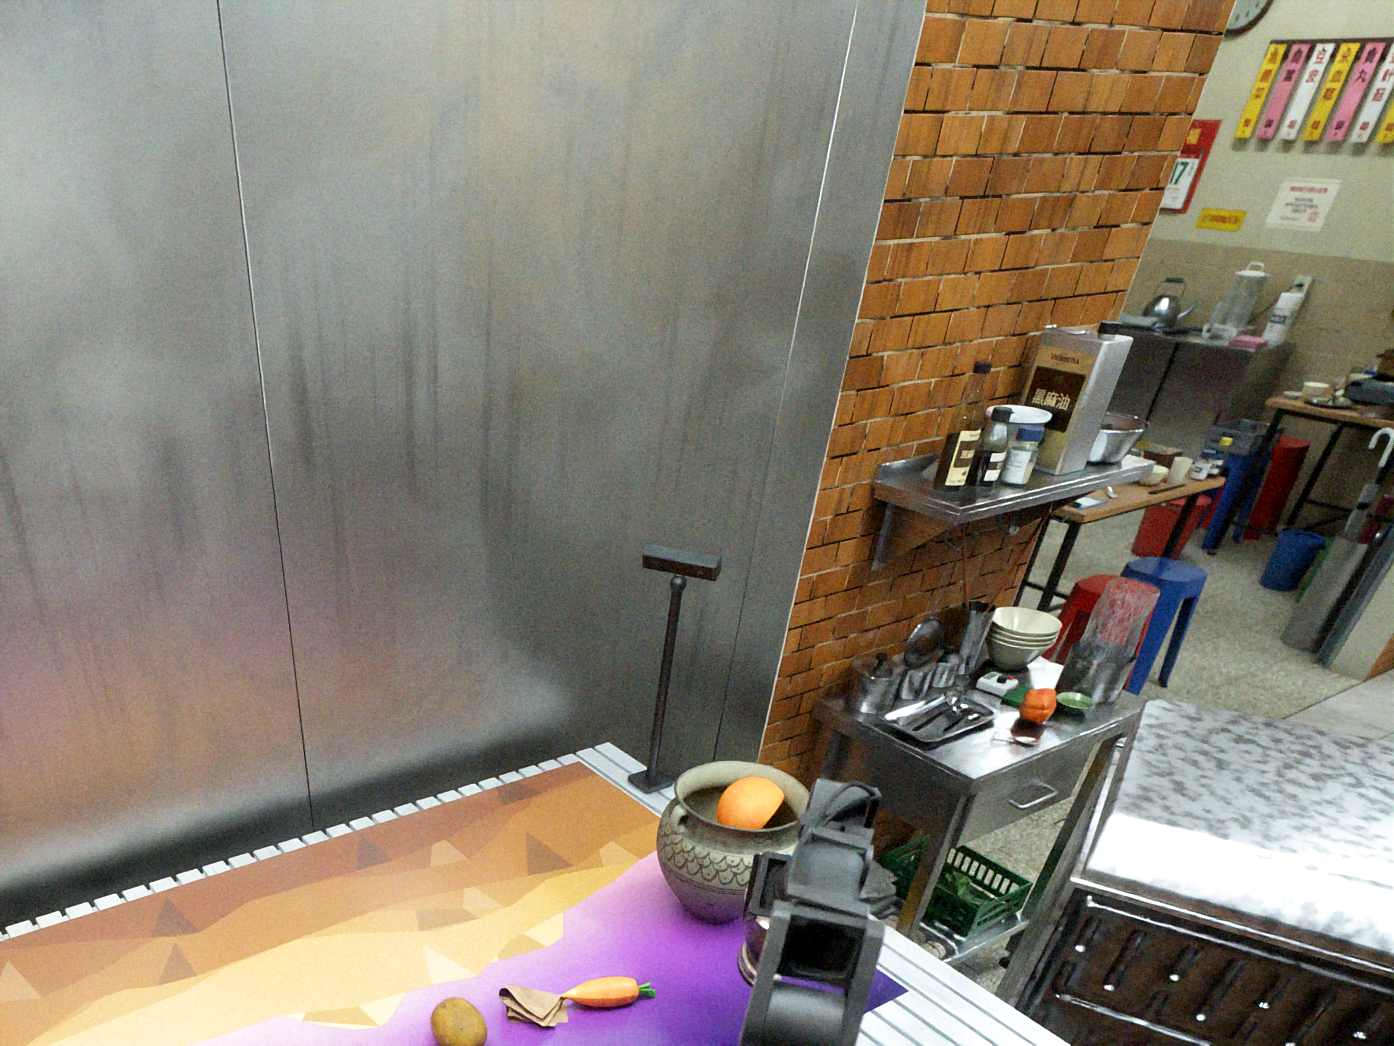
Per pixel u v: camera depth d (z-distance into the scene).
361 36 1.178
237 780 1.658
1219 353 5.662
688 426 1.739
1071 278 2.034
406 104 1.241
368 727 1.738
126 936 1.497
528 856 1.672
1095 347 1.958
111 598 1.386
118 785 1.550
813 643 2.254
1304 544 5.058
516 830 1.730
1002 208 1.837
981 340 2.000
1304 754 1.827
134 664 1.456
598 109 1.365
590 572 1.805
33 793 1.484
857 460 2.003
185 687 1.518
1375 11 5.007
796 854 0.872
